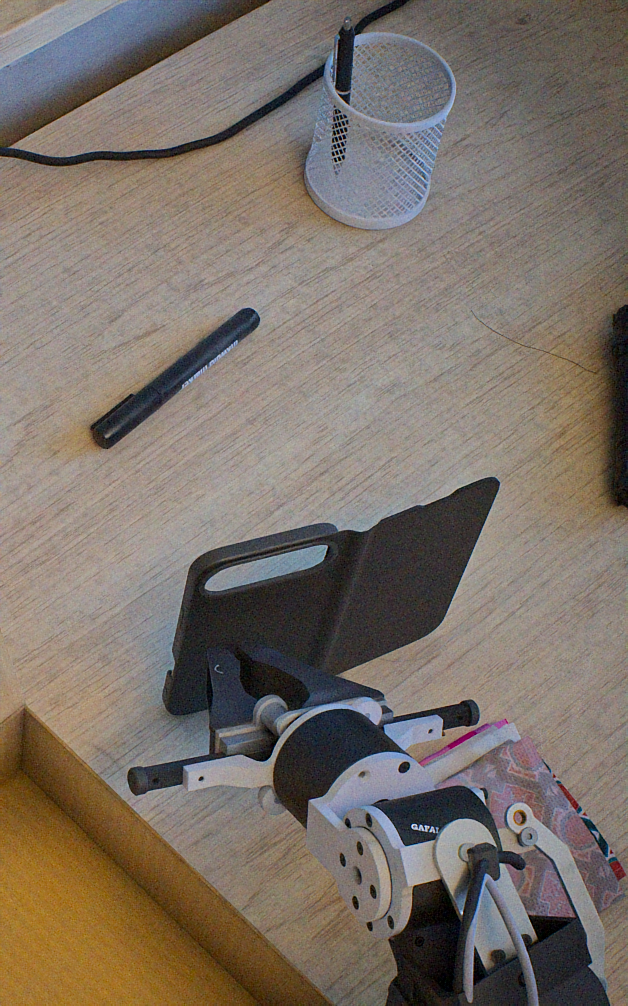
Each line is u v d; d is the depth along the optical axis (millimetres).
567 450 1203
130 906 1047
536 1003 789
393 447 1201
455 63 1368
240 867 1062
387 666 1125
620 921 1049
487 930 819
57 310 1248
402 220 1285
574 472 1195
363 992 1028
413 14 1392
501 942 819
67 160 1286
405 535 1007
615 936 1044
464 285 1266
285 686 995
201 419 1208
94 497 1179
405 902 824
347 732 904
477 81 1360
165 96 1343
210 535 1167
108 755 1095
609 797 1086
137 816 997
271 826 1075
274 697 942
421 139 1298
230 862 1064
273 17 1386
